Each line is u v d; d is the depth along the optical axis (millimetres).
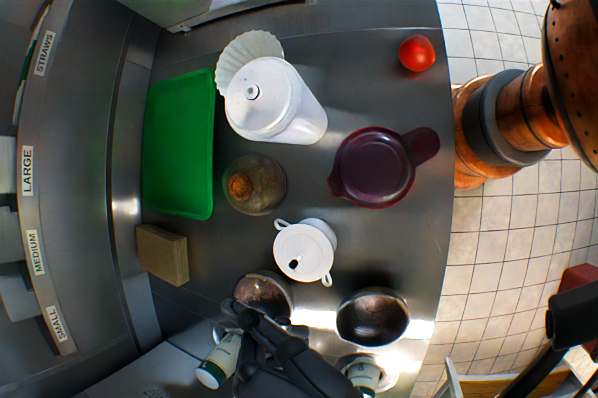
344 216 403
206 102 500
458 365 980
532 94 372
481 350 951
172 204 508
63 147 354
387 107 396
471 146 690
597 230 773
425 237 362
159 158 535
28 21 207
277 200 409
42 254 165
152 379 337
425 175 371
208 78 498
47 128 309
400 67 393
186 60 537
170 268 453
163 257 460
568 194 900
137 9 408
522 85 399
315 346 395
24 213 149
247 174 386
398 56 372
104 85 461
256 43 417
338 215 406
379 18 409
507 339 904
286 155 440
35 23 200
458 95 729
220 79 411
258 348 95
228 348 395
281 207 436
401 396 327
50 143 318
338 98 421
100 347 322
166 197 520
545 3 968
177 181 511
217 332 460
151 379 335
